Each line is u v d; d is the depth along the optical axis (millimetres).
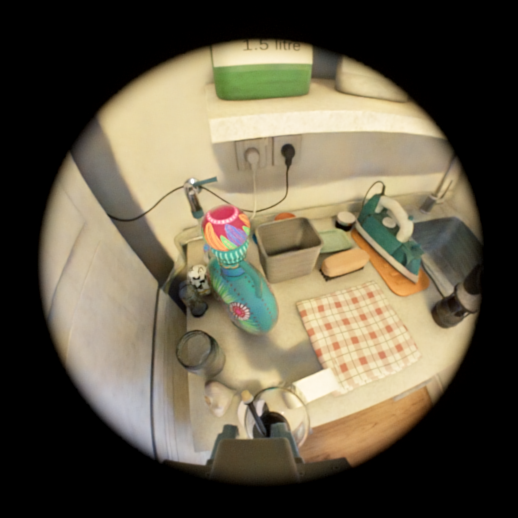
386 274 553
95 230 282
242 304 332
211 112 182
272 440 76
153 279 471
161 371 405
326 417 357
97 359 229
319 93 243
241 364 429
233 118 168
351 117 186
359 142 540
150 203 549
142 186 504
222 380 409
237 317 360
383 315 479
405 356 412
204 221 250
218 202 602
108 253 306
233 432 120
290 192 632
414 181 700
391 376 395
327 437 972
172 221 615
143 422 284
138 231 612
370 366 406
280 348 448
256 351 446
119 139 400
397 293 514
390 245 545
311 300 509
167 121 402
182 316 630
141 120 385
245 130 178
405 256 511
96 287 262
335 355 426
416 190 741
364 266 585
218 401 341
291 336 465
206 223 246
